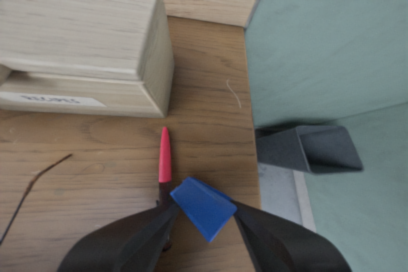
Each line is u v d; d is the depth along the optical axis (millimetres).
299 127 622
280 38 247
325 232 789
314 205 869
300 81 389
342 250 699
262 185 991
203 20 205
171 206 91
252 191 129
